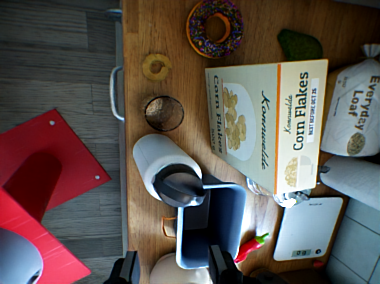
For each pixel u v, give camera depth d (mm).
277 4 574
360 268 827
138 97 585
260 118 420
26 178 1062
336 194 835
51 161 1347
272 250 869
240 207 605
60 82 1312
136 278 191
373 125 611
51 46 1245
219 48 553
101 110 1407
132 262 187
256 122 434
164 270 688
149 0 518
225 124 555
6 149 1366
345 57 658
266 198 778
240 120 486
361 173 671
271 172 426
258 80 400
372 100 585
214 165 695
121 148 1211
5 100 1289
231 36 553
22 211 662
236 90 474
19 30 1194
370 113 597
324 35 624
